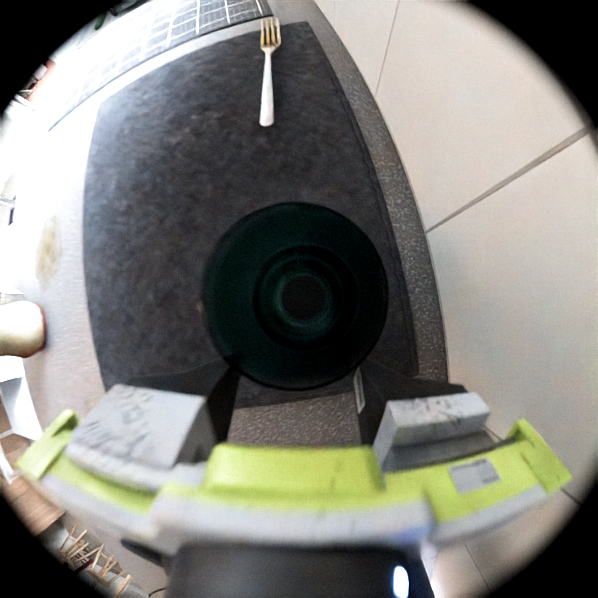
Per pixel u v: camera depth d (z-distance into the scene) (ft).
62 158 0.722
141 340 0.666
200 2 0.631
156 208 0.651
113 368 0.682
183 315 0.649
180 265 0.646
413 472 0.180
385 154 0.597
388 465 0.205
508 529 0.257
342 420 0.628
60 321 0.726
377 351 0.602
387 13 0.289
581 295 0.169
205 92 0.629
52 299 0.730
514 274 0.296
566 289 0.193
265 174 0.617
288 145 0.608
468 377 0.486
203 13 0.631
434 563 0.603
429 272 0.596
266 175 0.617
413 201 0.594
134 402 0.211
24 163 0.771
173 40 0.648
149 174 0.653
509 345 0.331
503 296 0.334
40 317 0.706
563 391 0.201
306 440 0.639
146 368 0.667
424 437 0.206
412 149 0.508
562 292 0.201
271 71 0.605
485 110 0.231
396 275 0.592
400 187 0.596
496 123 0.224
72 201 0.710
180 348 0.652
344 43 0.580
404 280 0.590
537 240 0.230
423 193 0.536
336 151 0.596
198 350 0.647
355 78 0.593
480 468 0.165
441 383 0.269
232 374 0.352
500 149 0.241
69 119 0.722
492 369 0.388
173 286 0.650
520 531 0.220
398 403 0.228
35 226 0.744
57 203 0.722
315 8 0.589
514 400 0.316
